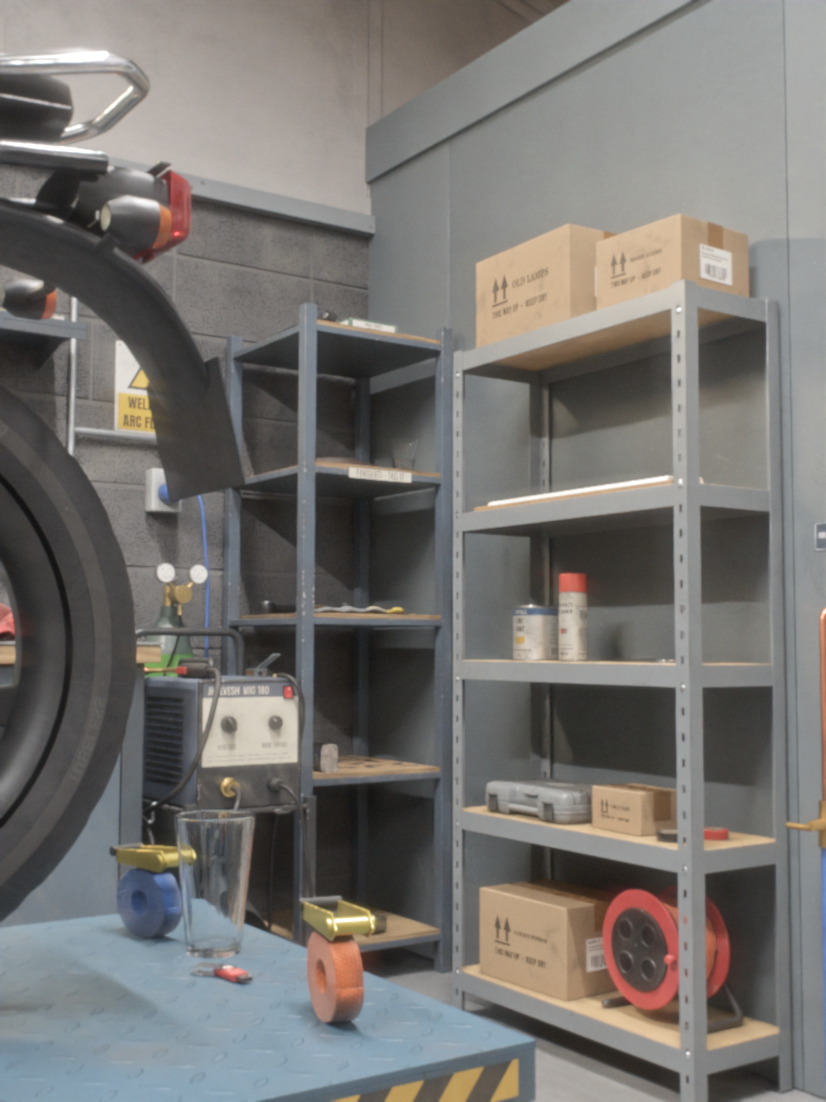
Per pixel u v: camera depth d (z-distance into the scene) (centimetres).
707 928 264.1
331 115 405.7
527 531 328.2
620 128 314.0
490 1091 105.3
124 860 148.4
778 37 274.1
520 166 346.3
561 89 333.4
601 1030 264.5
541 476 331.4
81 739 117.9
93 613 119.2
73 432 348.0
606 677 267.9
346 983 110.2
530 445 330.7
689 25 296.2
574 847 273.8
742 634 275.0
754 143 278.4
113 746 120.4
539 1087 259.3
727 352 282.1
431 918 365.0
